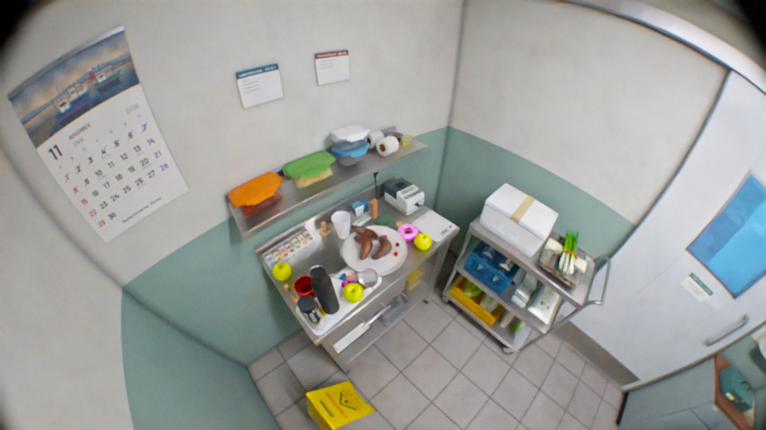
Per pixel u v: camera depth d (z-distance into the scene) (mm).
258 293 1142
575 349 1405
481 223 1200
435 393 1329
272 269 985
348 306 883
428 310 1767
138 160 445
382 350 1549
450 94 1296
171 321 794
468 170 1567
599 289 1086
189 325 885
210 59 446
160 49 326
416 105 1165
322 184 820
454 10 869
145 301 654
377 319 1514
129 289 580
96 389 232
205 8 336
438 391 1337
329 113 860
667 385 690
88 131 282
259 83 596
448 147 1591
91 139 299
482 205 1632
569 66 715
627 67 506
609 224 936
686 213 521
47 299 193
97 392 230
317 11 549
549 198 1187
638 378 947
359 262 1017
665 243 657
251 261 1001
